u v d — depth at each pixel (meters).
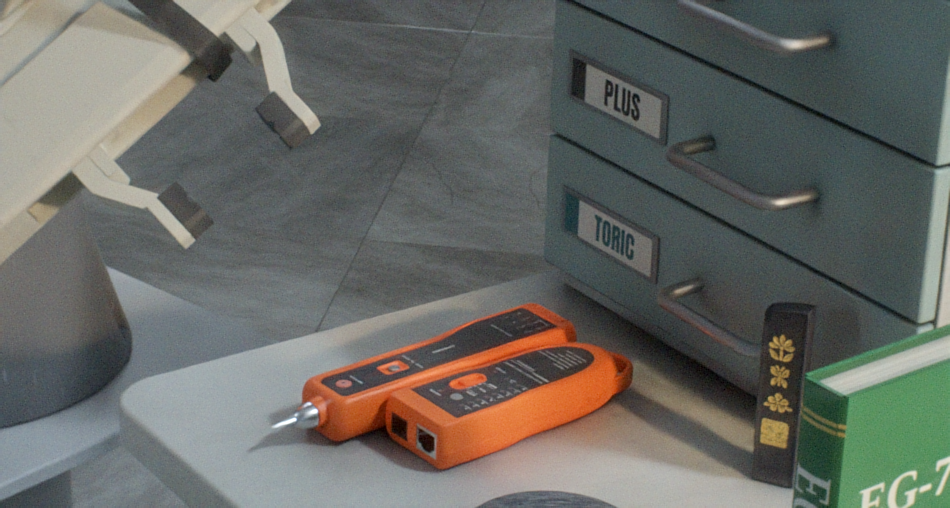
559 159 1.369
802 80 1.184
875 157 1.152
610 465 1.222
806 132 1.190
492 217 3.442
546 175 3.593
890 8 1.123
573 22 1.331
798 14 1.176
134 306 1.674
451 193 3.518
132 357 1.603
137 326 1.646
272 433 1.241
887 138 1.143
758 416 1.200
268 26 0.888
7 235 0.883
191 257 3.280
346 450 1.227
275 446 1.229
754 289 1.249
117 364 1.574
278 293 3.185
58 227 1.525
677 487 1.204
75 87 0.880
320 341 1.341
